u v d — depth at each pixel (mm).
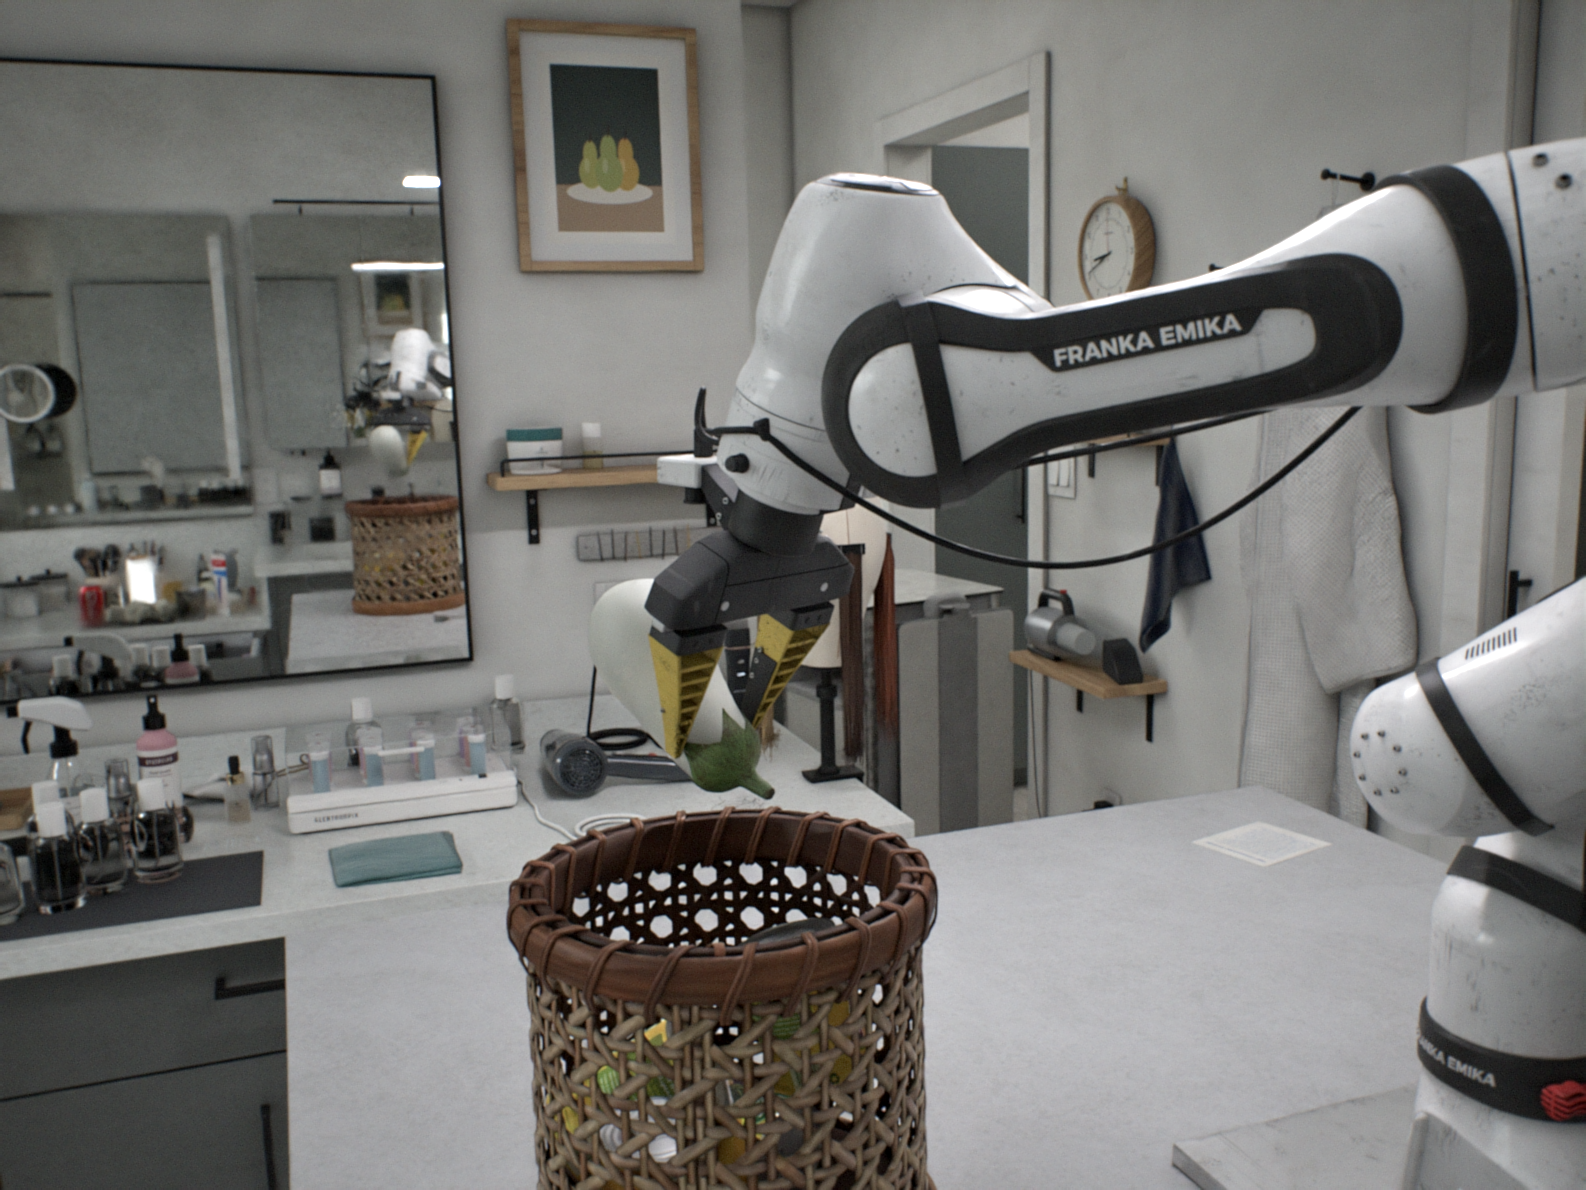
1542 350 611
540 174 2199
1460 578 2099
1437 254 606
